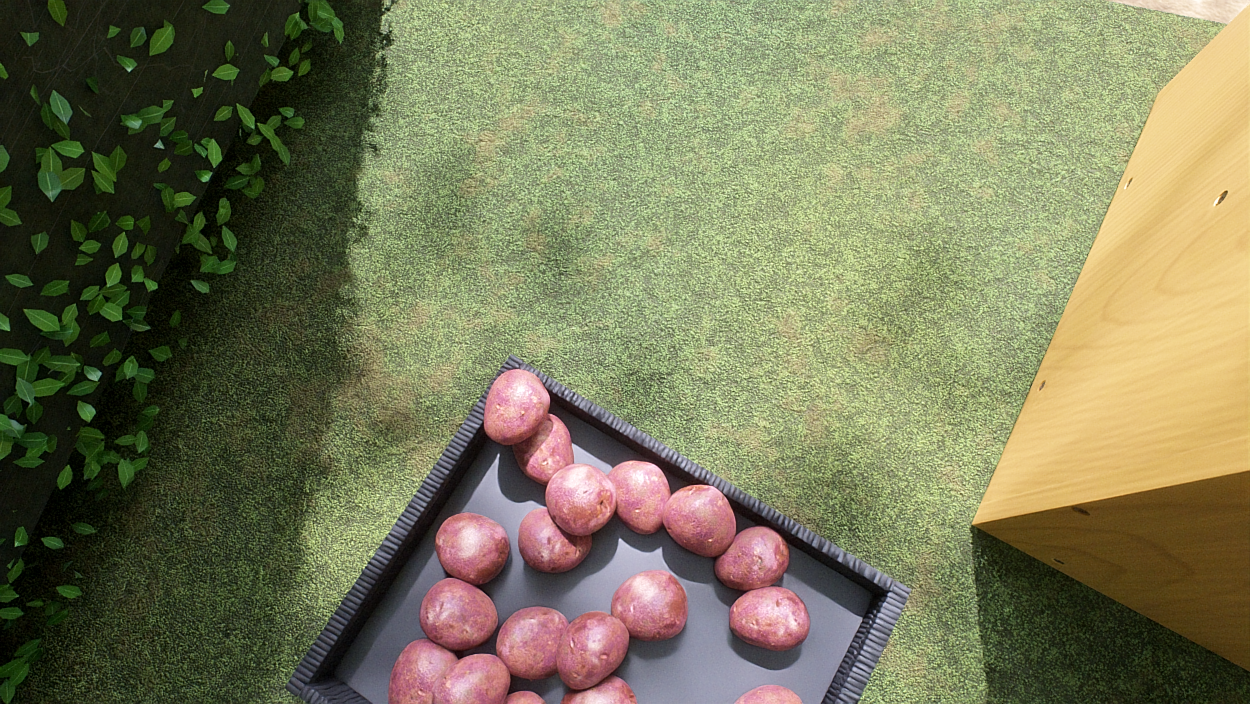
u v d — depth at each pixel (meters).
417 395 0.856
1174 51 0.954
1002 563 0.778
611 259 0.896
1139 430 0.553
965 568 0.778
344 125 0.966
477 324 0.879
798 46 0.977
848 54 0.970
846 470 0.812
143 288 0.760
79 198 0.665
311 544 0.810
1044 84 0.947
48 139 0.624
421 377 0.862
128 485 0.835
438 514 0.797
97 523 0.824
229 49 0.780
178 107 0.744
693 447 0.827
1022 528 0.711
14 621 0.705
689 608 0.760
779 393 0.840
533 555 0.720
